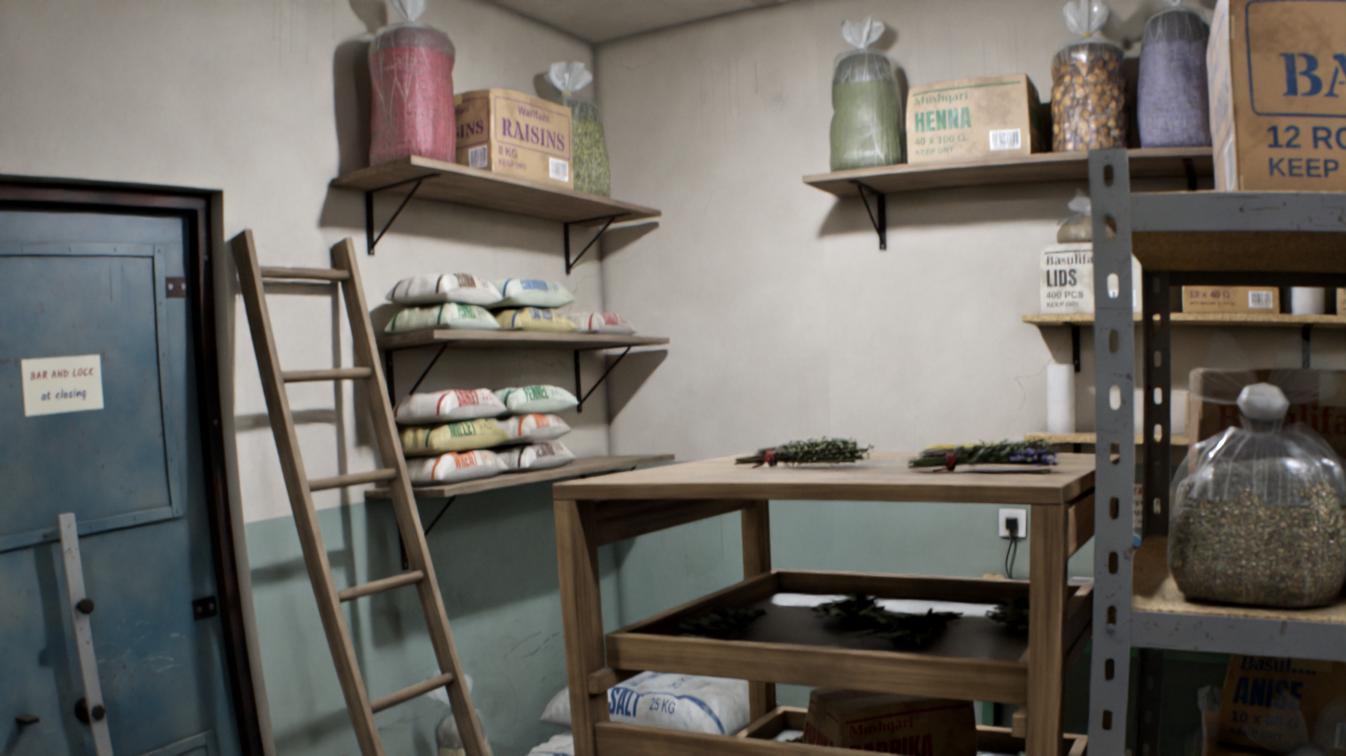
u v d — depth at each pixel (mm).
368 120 2521
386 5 2500
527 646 3386
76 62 1723
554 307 3020
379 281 2648
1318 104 785
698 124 3306
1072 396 2888
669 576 3749
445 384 2934
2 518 1823
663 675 3362
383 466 2740
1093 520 1139
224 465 2311
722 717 3078
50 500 1926
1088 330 2942
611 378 3670
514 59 3023
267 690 2428
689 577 3714
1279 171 814
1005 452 1077
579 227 3445
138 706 2175
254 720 2450
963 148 2693
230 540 2348
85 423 1986
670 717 3083
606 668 1213
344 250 2459
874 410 3286
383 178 2431
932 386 3187
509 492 3246
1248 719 1157
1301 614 863
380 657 2784
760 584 1534
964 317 3093
